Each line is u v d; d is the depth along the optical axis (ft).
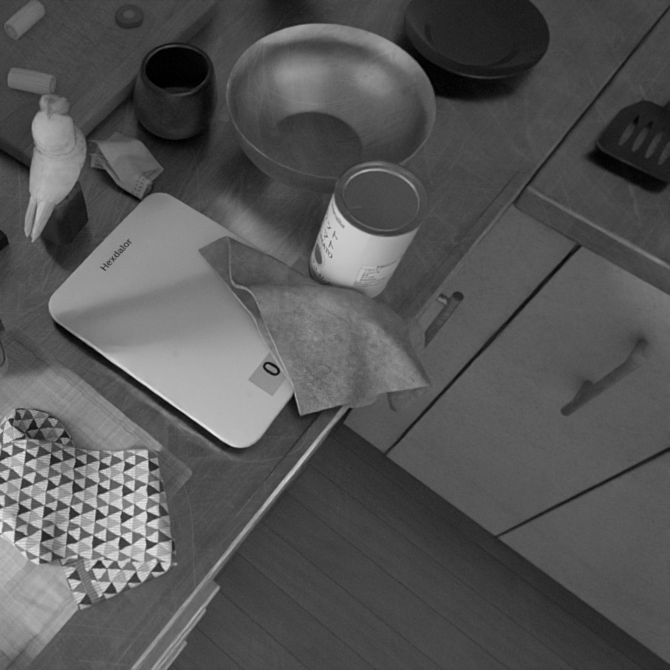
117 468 1.988
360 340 2.082
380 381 2.074
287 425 2.056
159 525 1.896
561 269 2.637
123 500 1.945
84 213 2.330
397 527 4.649
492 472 3.858
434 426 3.932
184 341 2.117
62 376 2.136
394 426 4.249
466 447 3.862
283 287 2.087
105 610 1.854
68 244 2.350
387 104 2.434
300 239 2.330
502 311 3.006
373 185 1.986
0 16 2.726
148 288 2.200
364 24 2.746
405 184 1.984
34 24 2.687
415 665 4.294
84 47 2.640
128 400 2.105
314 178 2.149
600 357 2.800
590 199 2.361
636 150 2.404
